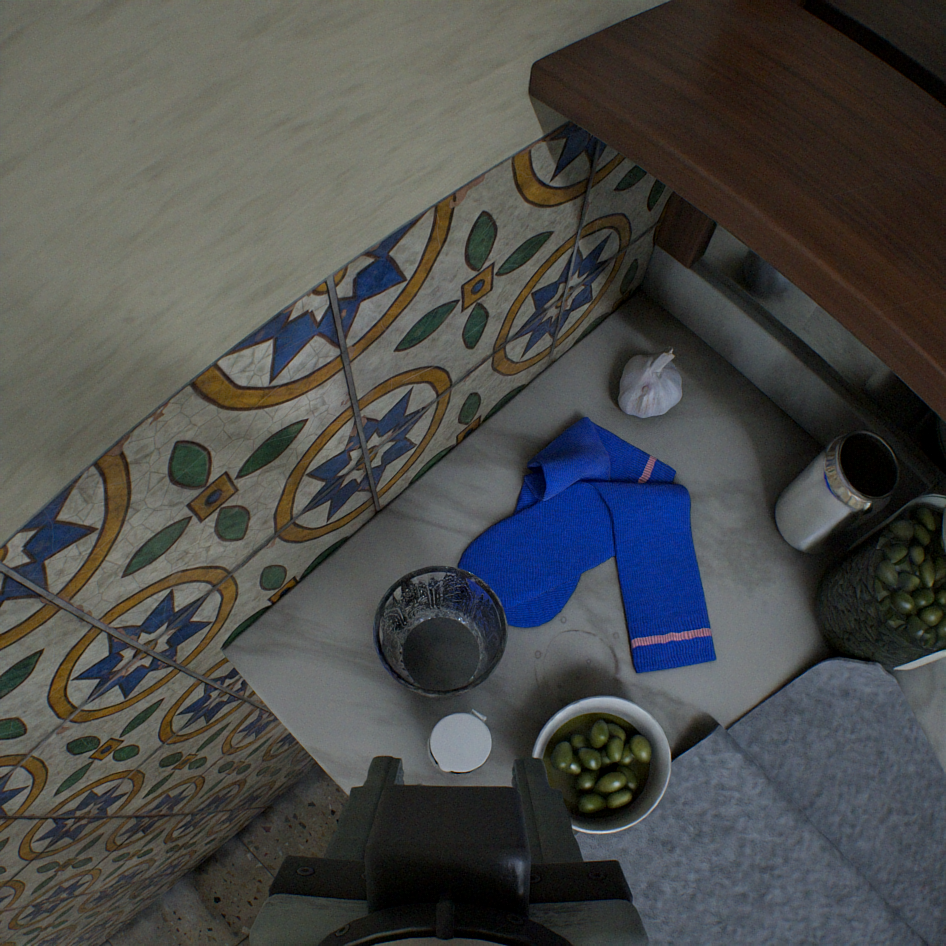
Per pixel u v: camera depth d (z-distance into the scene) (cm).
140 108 19.1
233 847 126.9
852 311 27.7
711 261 62.1
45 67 15.4
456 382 54.0
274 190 26.5
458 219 38.0
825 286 28.0
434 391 52.2
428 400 52.5
